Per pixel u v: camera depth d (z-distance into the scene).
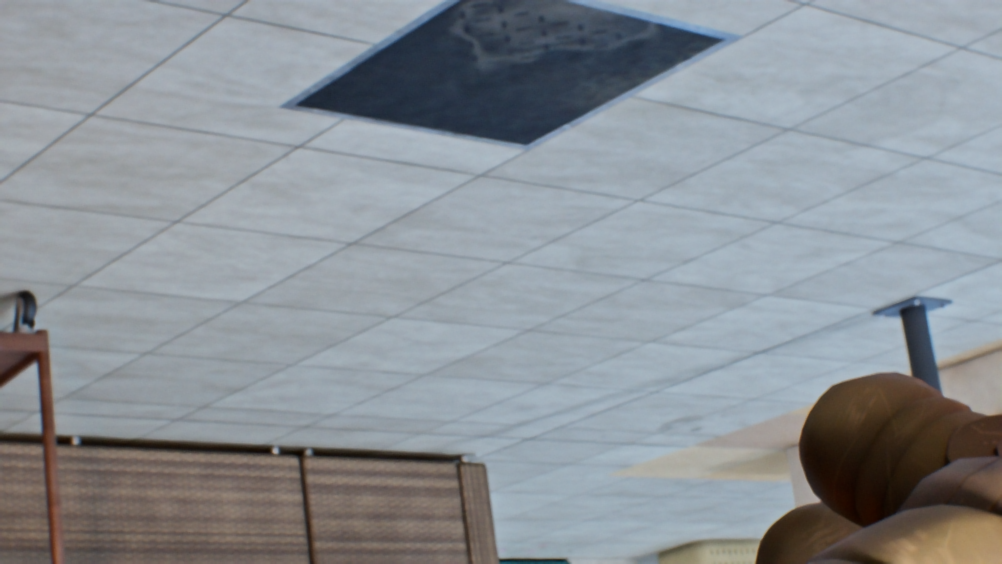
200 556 5.963
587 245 4.710
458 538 6.623
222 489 6.086
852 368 6.318
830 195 4.580
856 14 3.581
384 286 4.815
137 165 3.839
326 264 4.591
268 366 5.384
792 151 4.254
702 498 8.269
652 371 6.003
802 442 0.183
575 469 7.313
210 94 3.555
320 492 6.319
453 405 6.094
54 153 3.722
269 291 4.734
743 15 3.523
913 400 0.179
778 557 0.195
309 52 3.437
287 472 6.261
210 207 4.122
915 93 4.008
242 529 6.089
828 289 5.366
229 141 3.784
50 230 4.126
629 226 4.611
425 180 4.136
